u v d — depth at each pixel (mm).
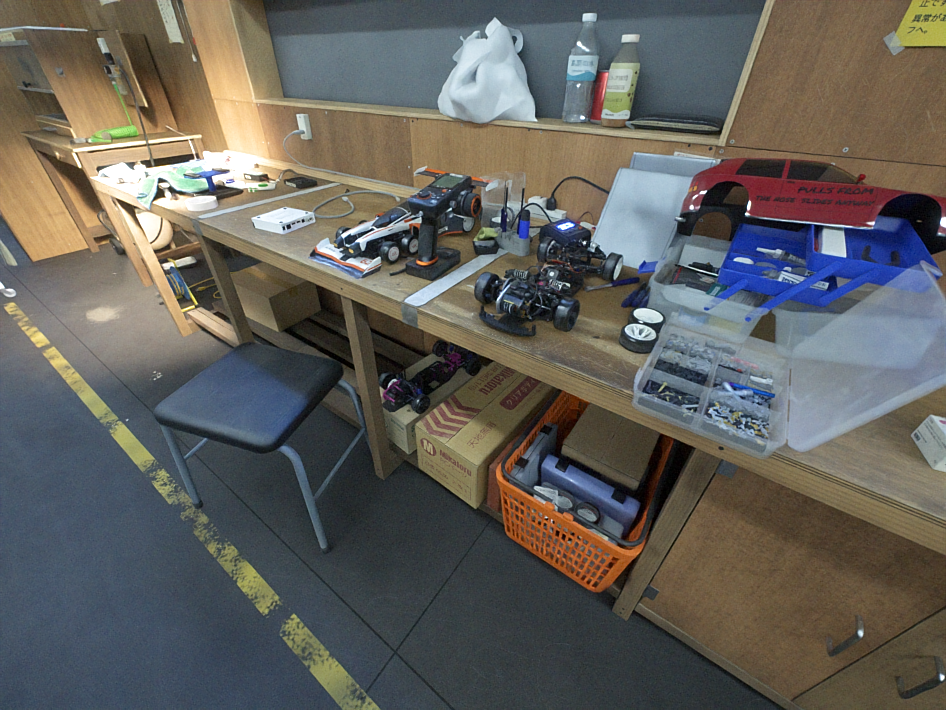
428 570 1121
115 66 2137
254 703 886
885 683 667
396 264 985
